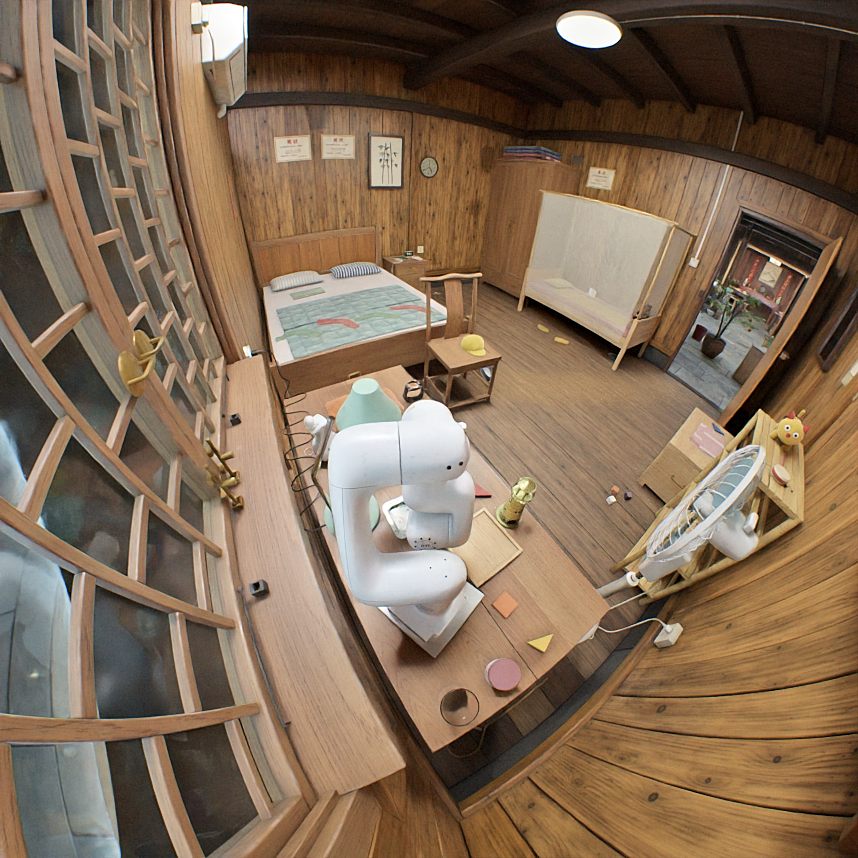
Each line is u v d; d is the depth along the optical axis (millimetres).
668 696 425
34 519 76
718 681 332
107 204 195
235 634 255
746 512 673
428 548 483
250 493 457
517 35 1002
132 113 210
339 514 310
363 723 227
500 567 615
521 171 2933
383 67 1887
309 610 329
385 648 478
